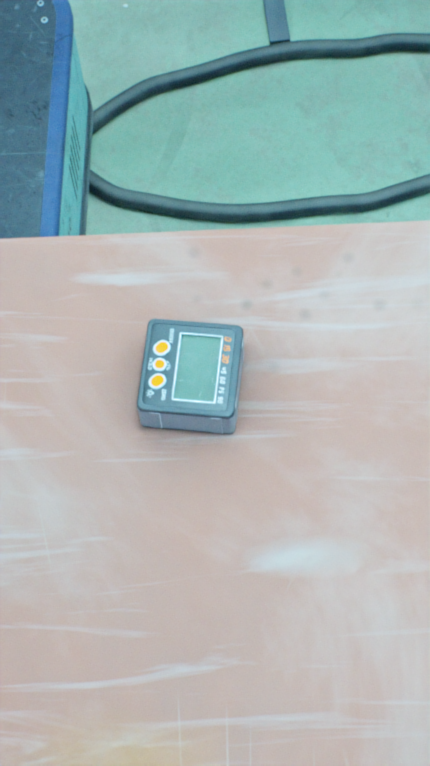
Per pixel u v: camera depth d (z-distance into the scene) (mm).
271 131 2040
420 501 955
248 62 2061
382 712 909
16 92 1766
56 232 1704
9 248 1028
